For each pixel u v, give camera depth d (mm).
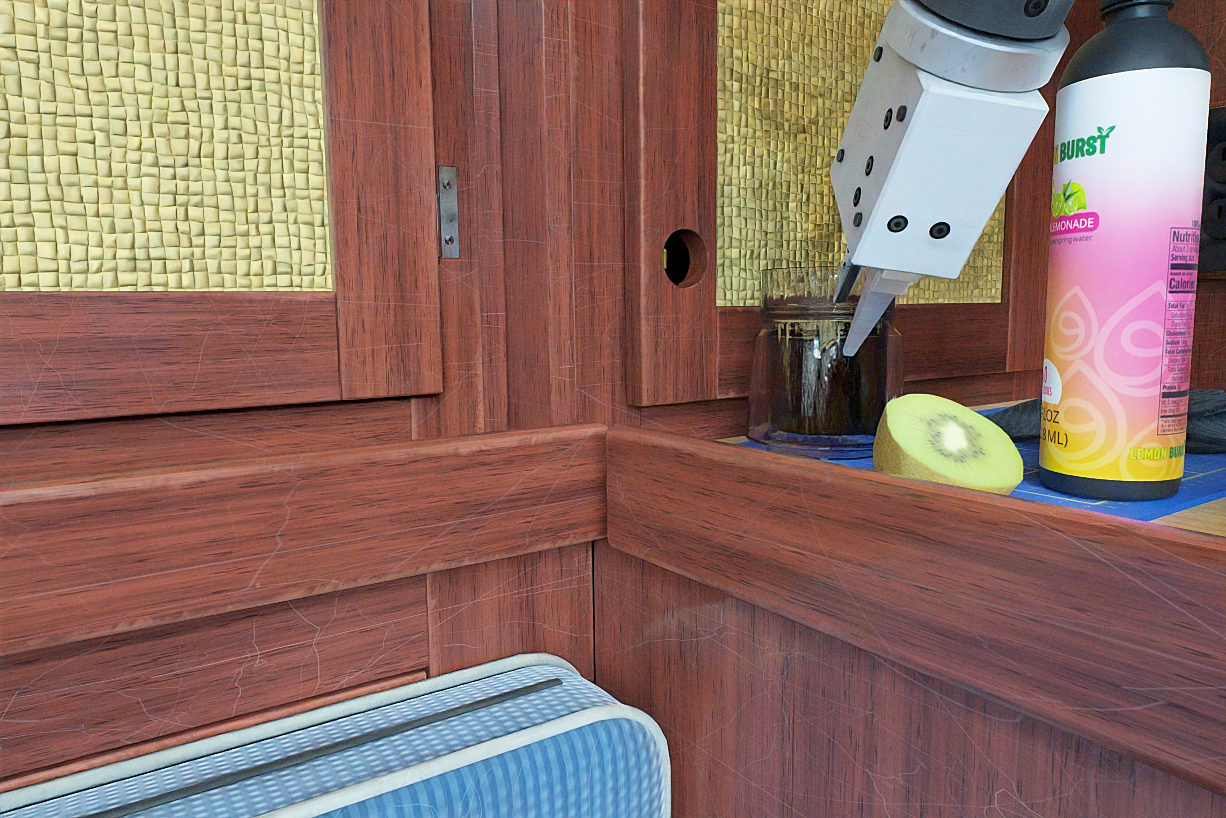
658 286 468
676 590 378
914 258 358
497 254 487
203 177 388
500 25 471
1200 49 321
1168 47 317
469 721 348
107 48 363
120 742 321
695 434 518
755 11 498
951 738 266
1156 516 326
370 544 345
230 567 316
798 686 320
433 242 445
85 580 290
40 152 353
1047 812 241
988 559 235
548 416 462
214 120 389
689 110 468
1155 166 321
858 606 275
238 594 318
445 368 476
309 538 331
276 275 410
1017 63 302
